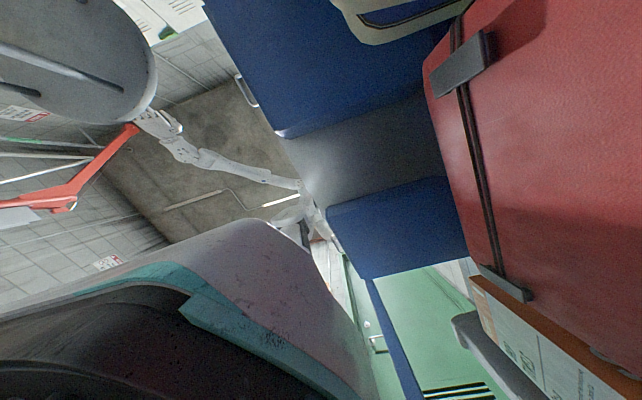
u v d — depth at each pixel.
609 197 0.101
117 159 2.643
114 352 0.061
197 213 2.956
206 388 0.068
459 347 1.061
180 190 2.811
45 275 1.832
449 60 0.137
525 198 0.146
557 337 0.212
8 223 0.960
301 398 0.092
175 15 1.043
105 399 0.061
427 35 0.402
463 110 0.158
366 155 0.654
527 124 0.120
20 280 1.693
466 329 0.502
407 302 1.466
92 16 0.298
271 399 0.081
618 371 0.174
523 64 0.107
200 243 0.132
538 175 0.129
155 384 0.061
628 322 0.122
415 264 0.639
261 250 0.159
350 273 2.076
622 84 0.079
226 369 0.077
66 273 1.961
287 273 0.159
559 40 0.090
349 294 1.619
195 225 3.041
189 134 2.502
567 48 0.089
